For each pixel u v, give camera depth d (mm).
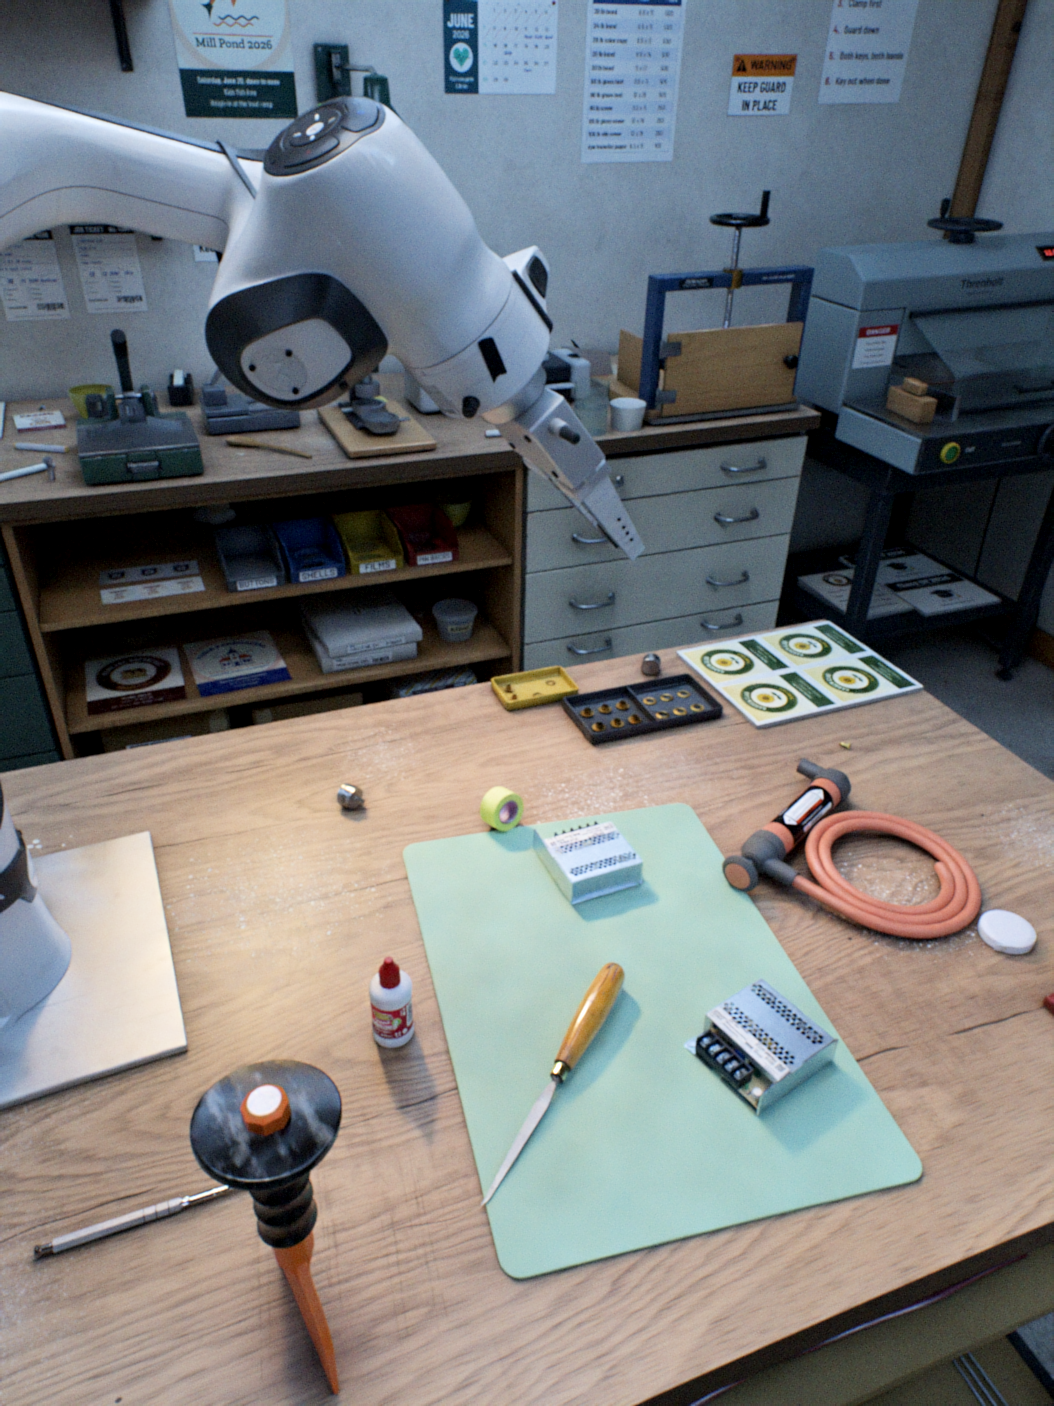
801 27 2799
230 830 1170
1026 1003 973
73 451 2220
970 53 3016
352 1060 903
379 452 2221
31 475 2089
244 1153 572
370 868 1117
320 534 2493
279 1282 742
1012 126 3097
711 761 1300
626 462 2439
